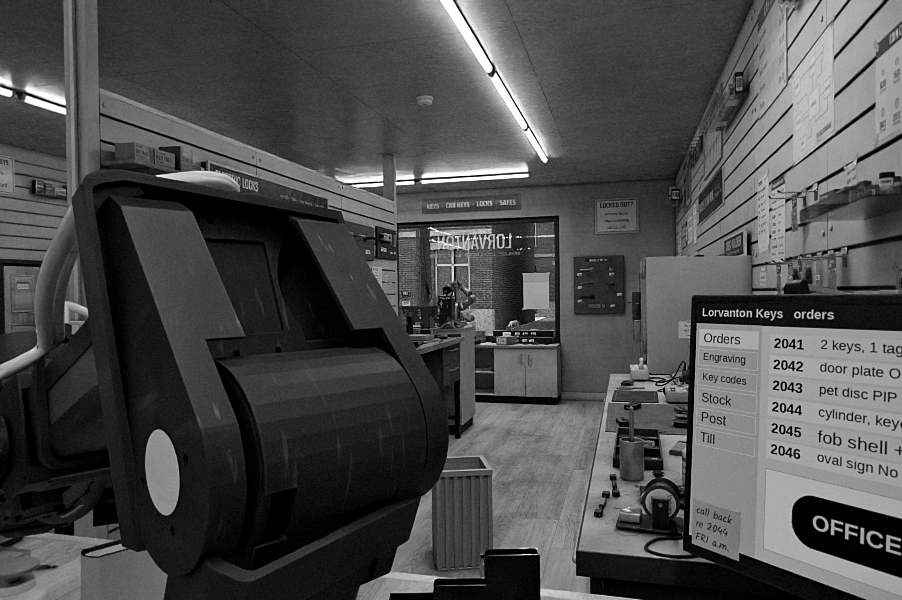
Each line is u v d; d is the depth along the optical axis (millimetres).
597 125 4632
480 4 2665
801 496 637
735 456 699
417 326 5937
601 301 7049
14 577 720
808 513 630
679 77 3611
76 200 203
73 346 281
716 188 3731
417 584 884
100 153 2412
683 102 4092
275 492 166
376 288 237
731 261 2768
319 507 179
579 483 4050
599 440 1555
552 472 4304
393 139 4972
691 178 5207
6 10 2664
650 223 6918
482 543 2817
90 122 2367
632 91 3853
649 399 2115
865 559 585
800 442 640
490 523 2820
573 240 7142
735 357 705
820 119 1767
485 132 4792
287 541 175
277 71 3431
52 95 3787
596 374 7097
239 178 3207
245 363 183
